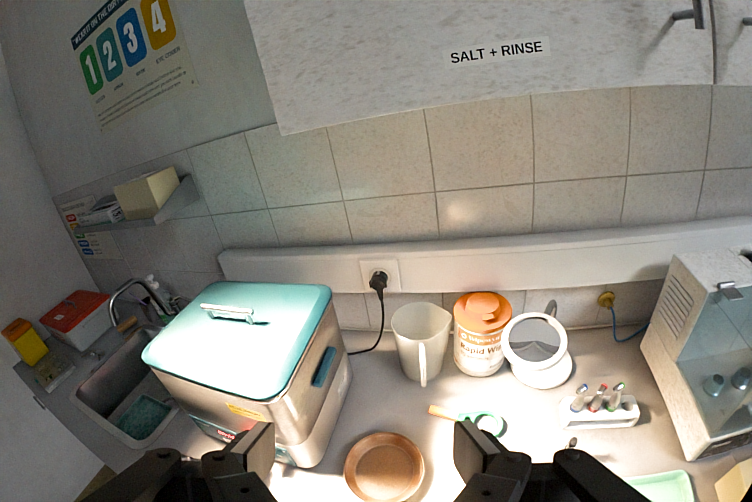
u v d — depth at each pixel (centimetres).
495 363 55.3
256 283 67.6
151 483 6.5
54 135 104.2
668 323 34.9
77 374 89.6
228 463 8.2
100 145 93.8
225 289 68.0
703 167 32.3
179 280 107.5
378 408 59.2
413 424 53.2
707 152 30.9
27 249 114.3
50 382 83.1
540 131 45.8
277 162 69.8
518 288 55.6
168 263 105.4
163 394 98.0
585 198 46.7
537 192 50.5
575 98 40.6
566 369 48.8
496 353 54.0
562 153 45.5
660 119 34.2
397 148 58.1
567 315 57.7
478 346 54.0
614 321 47.2
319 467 49.9
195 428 63.9
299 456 47.0
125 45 71.1
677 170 35.6
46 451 101.9
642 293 47.3
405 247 64.1
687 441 22.4
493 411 49.4
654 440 28.2
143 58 70.9
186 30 63.3
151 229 100.5
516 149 49.0
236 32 59.6
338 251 70.5
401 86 24.5
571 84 18.7
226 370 44.6
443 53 21.9
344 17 23.5
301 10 24.4
